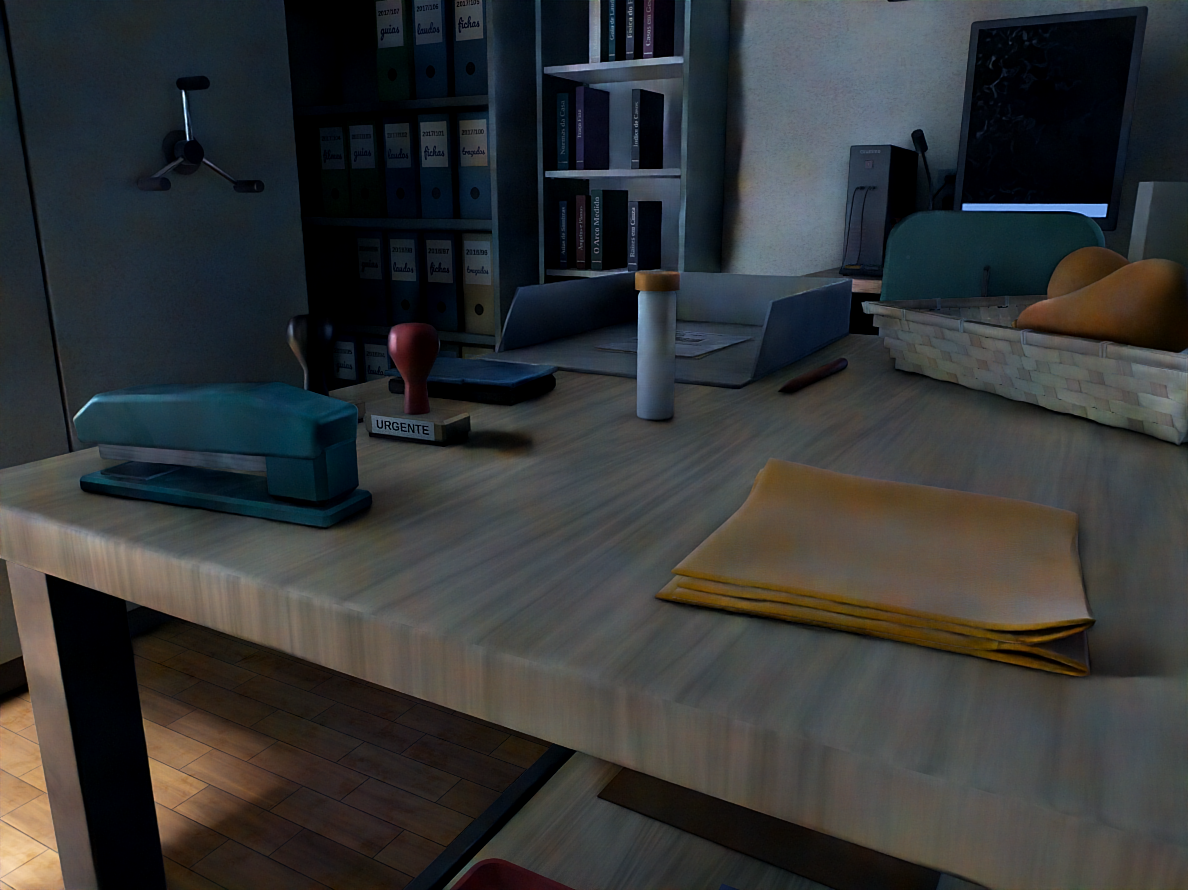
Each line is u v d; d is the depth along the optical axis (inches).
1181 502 17.09
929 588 12.62
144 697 66.07
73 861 20.21
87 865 19.92
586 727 10.97
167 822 52.74
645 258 108.94
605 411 24.48
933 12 95.21
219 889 47.60
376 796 55.10
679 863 33.04
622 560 14.25
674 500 17.14
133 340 70.59
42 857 49.90
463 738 61.10
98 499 17.12
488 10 105.00
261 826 52.42
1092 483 18.25
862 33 99.03
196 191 73.81
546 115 107.72
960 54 94.86
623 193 111.99
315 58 128.22
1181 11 85.09
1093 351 22.10
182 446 16.38
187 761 58.51
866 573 13.14
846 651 11.36
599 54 104.24
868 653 11.31
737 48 105.99
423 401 21.33
